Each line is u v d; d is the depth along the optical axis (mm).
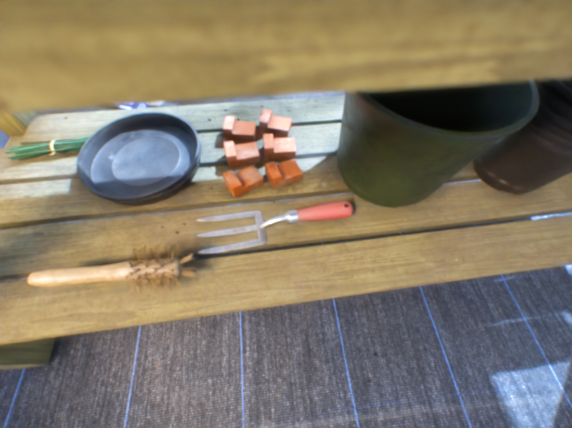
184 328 663
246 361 630
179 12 74
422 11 83
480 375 630
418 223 521
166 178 542
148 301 431
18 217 503
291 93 102
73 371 610
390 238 503
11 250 469
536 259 489
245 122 623
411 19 84
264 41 84
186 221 509
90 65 83
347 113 438
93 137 557
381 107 348
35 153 563
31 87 86
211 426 567
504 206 548
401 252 489
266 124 610
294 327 672
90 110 1062
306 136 636
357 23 83
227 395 596
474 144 348
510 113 404
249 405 587
